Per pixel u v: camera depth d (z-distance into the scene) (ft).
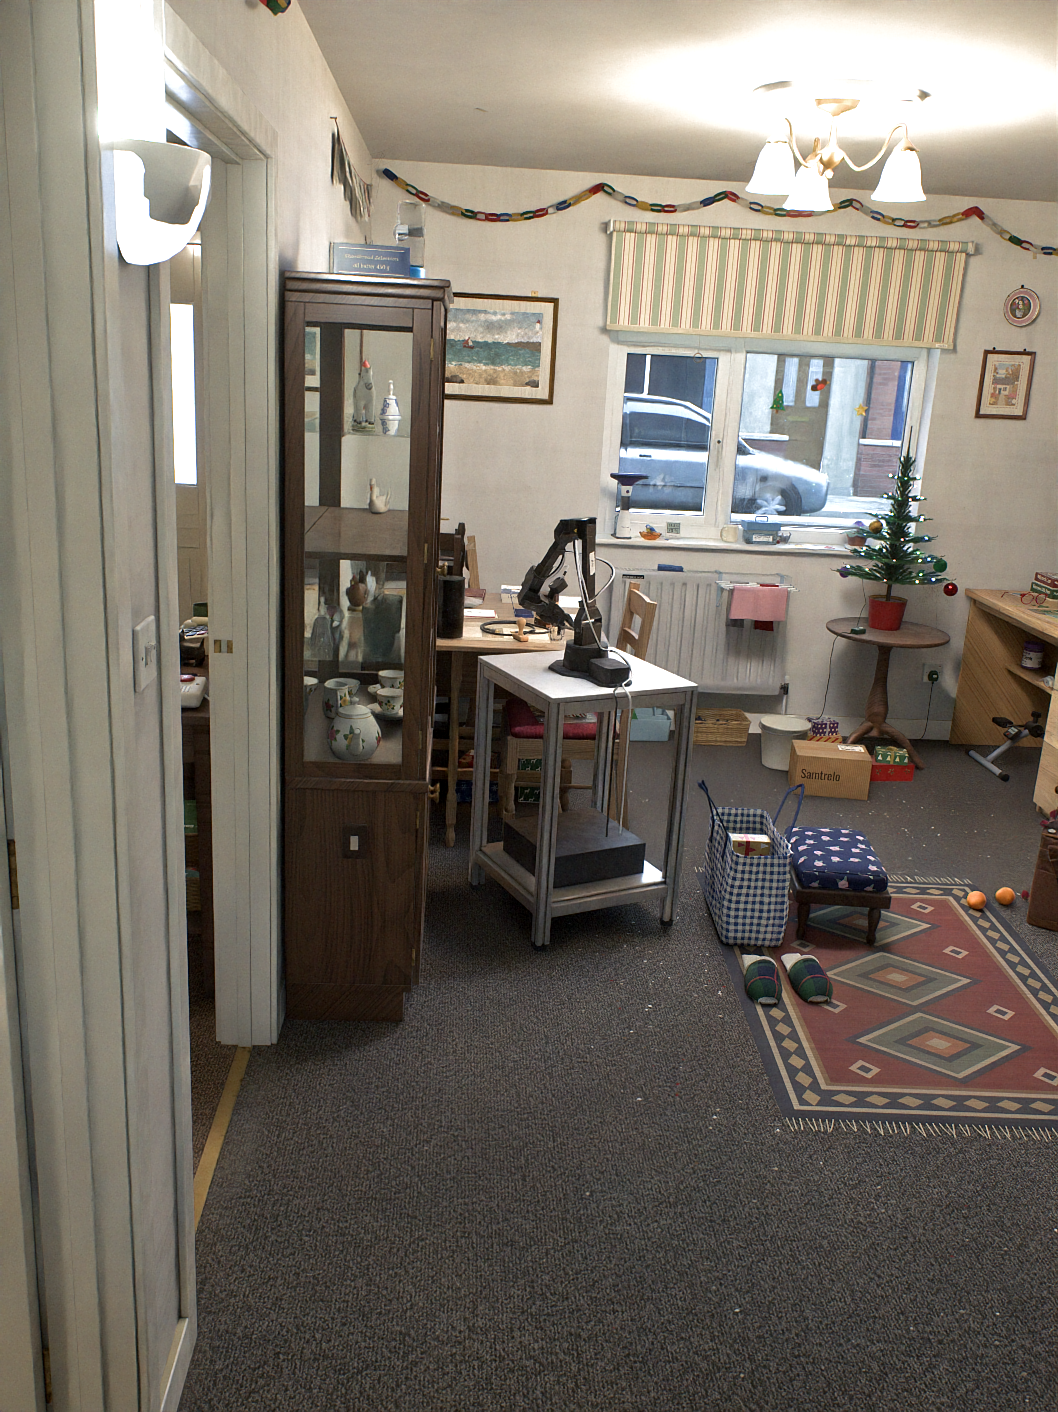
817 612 18.239
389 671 11.827
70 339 4.348
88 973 5.041
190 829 11.625
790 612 18.219
